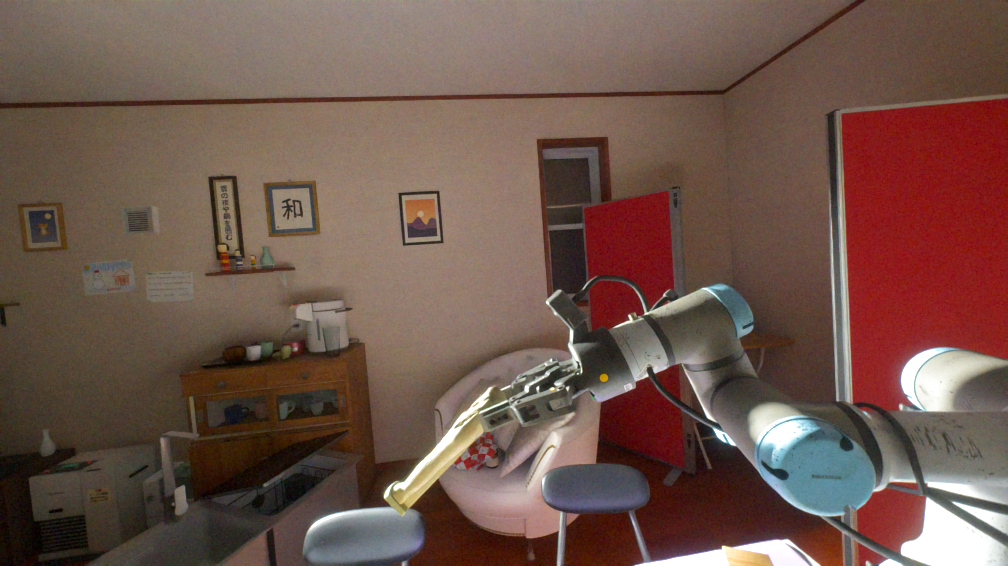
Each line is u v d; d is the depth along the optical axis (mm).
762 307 2257
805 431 237
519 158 2276
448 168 2224
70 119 1969
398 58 1792
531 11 1531
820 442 231
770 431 254
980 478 231
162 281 2046
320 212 2140
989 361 310
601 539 1542
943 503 224
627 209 2061
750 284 2336
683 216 2423
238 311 2100
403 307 2214
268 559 1179
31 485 1629
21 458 1839
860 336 967
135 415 2049
